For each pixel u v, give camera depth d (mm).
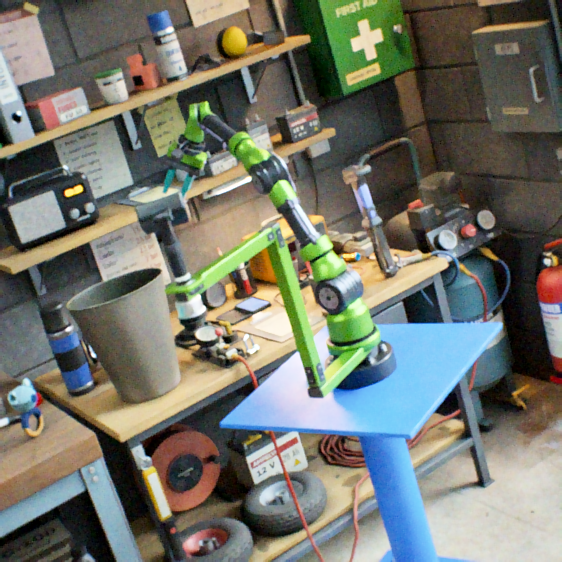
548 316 3420
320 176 3584
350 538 3270
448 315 3143
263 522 3008
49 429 2520
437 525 3203
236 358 2759
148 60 3185
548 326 3442
